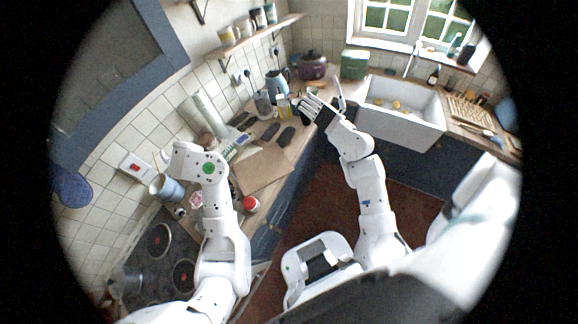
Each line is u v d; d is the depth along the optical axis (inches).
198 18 21.95
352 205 55.54
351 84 40.14
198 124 32.46
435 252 2.63
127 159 20.24
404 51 34.22
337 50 45.84
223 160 13.12
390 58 38.58
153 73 13.21
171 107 25.55
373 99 48.10
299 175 42.46
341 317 2.34
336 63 49.15
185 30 21.27
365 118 37.42
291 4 39.09
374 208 12.76
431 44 33.23
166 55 13.51
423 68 34.68
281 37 44.38
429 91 35.26
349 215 53.76
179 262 21.49
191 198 27.87
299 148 30.51
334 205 56.99
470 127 24.04
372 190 13.39
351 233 50.15
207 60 27.96
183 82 25.58
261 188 26.96
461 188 4.30
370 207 13.04
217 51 25.68
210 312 7.34
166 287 19.42
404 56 35.75
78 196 13.16
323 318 2.61
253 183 27.64
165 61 13.74
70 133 7.93
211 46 27.30
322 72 41.62
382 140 42.09
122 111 11.87
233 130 37.58
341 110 16.55
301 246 38.39
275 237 44.51
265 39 39.05
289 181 35.35
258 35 27.71
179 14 18.80
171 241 24.14
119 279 16.81
